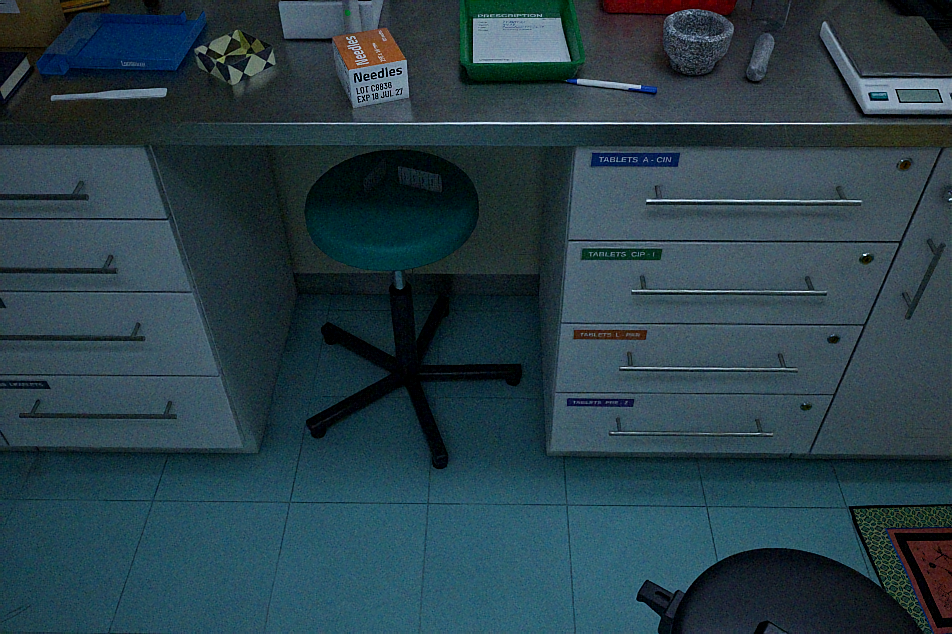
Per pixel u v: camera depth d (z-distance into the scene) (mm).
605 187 1321
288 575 1714
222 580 1707
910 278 1439
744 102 1266
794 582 1156
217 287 1624
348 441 1949
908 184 1307
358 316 2237
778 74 1324
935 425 1712
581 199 1338
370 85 1249
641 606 1661
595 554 1741
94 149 1289
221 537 1776
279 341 2106
